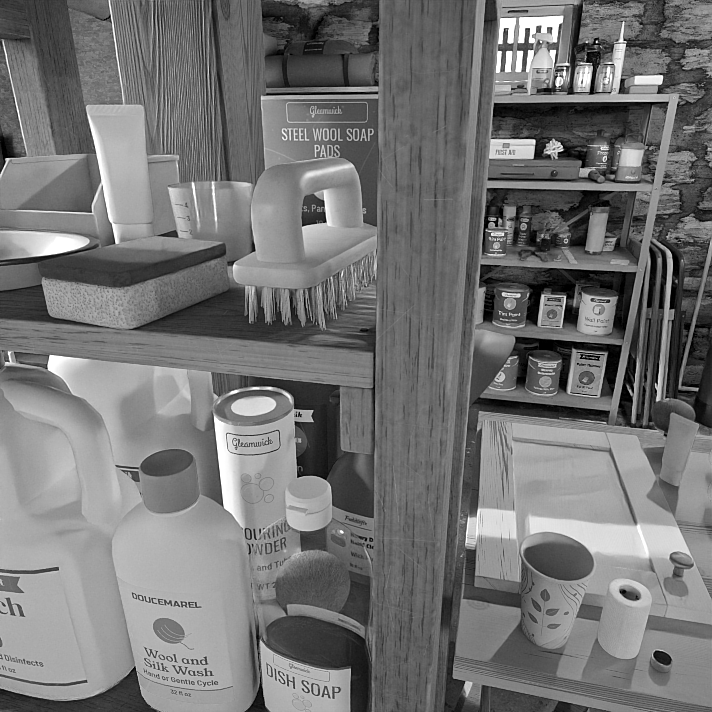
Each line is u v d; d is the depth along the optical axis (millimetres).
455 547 682
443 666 758
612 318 2683
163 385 639
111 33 2964
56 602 443
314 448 650
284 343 286
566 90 2377
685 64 2614
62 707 483
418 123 230
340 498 578
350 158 532
